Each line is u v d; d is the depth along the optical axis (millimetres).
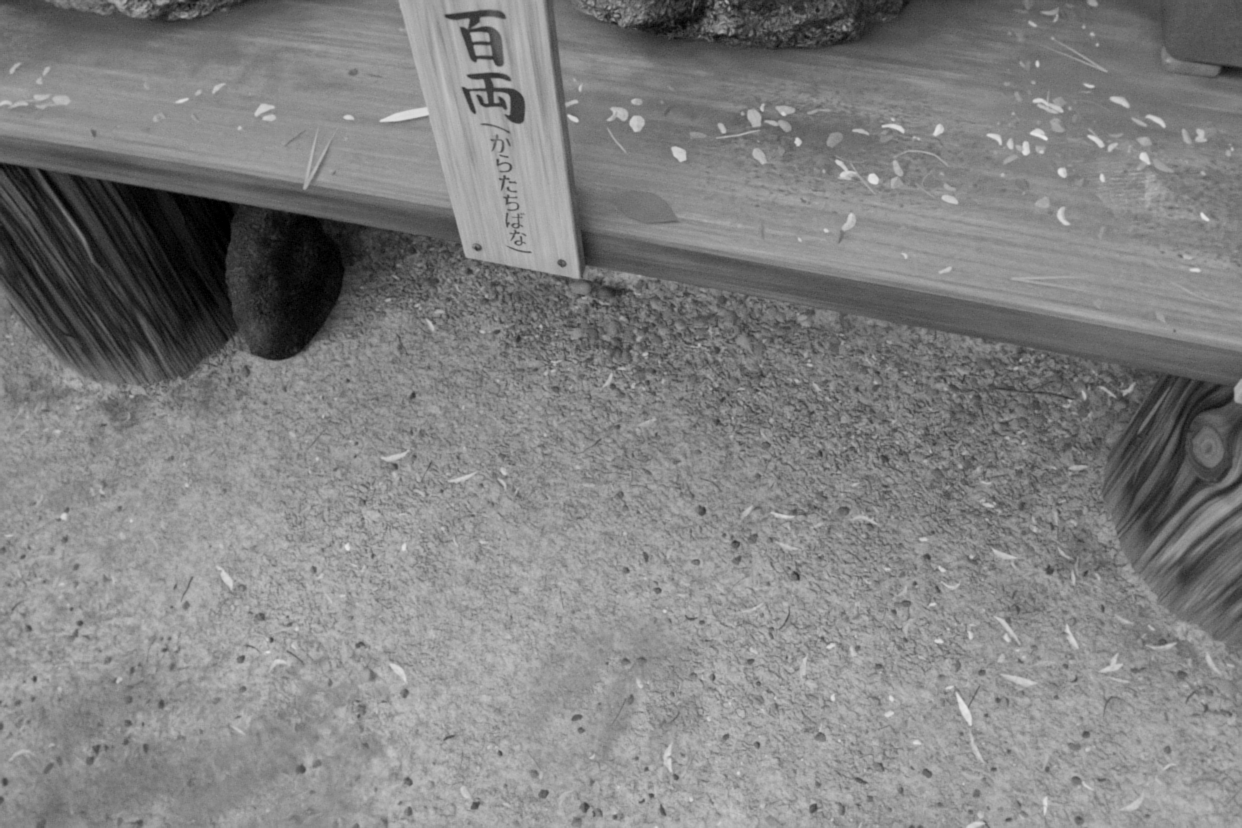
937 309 695
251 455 1461
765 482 1393
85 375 1525
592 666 1272
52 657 1321
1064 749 1190
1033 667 1240
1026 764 1184
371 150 781
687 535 1360
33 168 1184
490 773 1214
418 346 1543
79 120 821
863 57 805
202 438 1481
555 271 754
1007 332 694
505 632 1305
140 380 1513
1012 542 1327
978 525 1344
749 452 1419
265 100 818
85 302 1368
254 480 1441
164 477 1451
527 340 1540
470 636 1306
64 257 1299
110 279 1348
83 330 1422
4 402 1536
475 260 1629
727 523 1365
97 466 1467
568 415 1465
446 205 749
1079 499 1354
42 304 1382
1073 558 1307
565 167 663
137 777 1231
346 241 1663
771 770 1200
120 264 1339
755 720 1230
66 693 1295
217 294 1498
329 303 1584
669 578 1330
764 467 1405
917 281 687
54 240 1274
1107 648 1248
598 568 1342
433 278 1618
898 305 703
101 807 1214
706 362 1504
